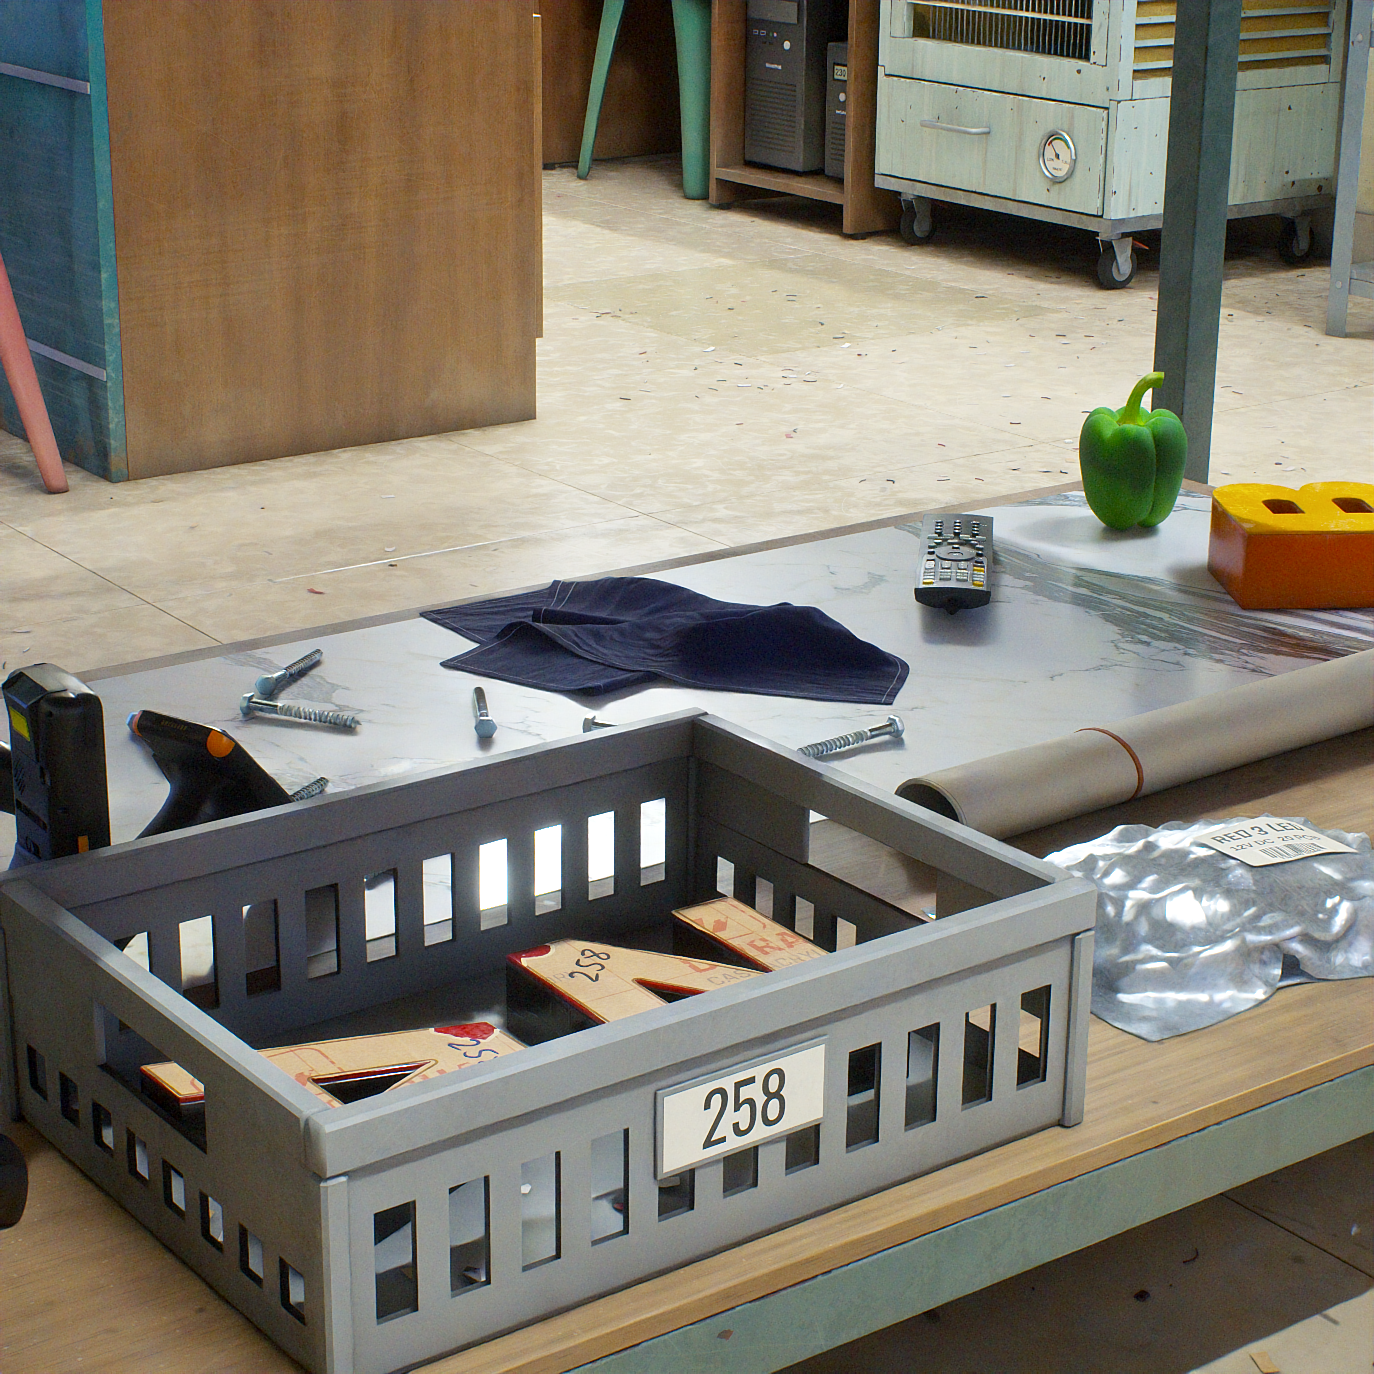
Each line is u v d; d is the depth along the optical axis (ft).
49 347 10.779
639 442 11.241
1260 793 5.594
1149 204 14.287
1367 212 14.851
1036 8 14.543
